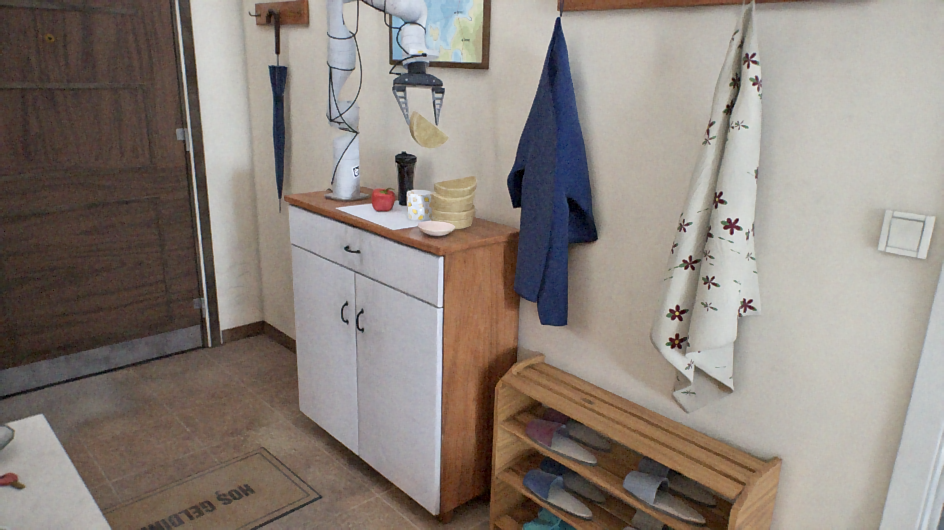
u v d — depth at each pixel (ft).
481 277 6.567
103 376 10.306
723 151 4.821
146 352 10.757
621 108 5.712
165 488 7.688
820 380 4.883
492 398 7.112
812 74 4.559
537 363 6.853
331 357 8.031
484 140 7.012
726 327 4.785
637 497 5.563
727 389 5.425
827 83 4.501
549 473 6.747
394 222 6.939
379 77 8.167
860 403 4.709
